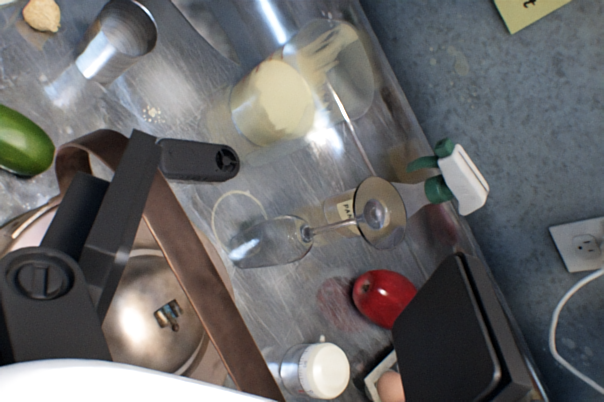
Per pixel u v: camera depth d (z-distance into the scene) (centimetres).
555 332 85.4
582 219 75.0
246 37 77.5
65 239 10.0
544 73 69.8
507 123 75.6
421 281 89.4
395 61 81.9
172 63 69.3
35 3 57.5
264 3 80.9
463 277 13.5
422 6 75.7
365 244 83.4
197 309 33.8
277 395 36.4
